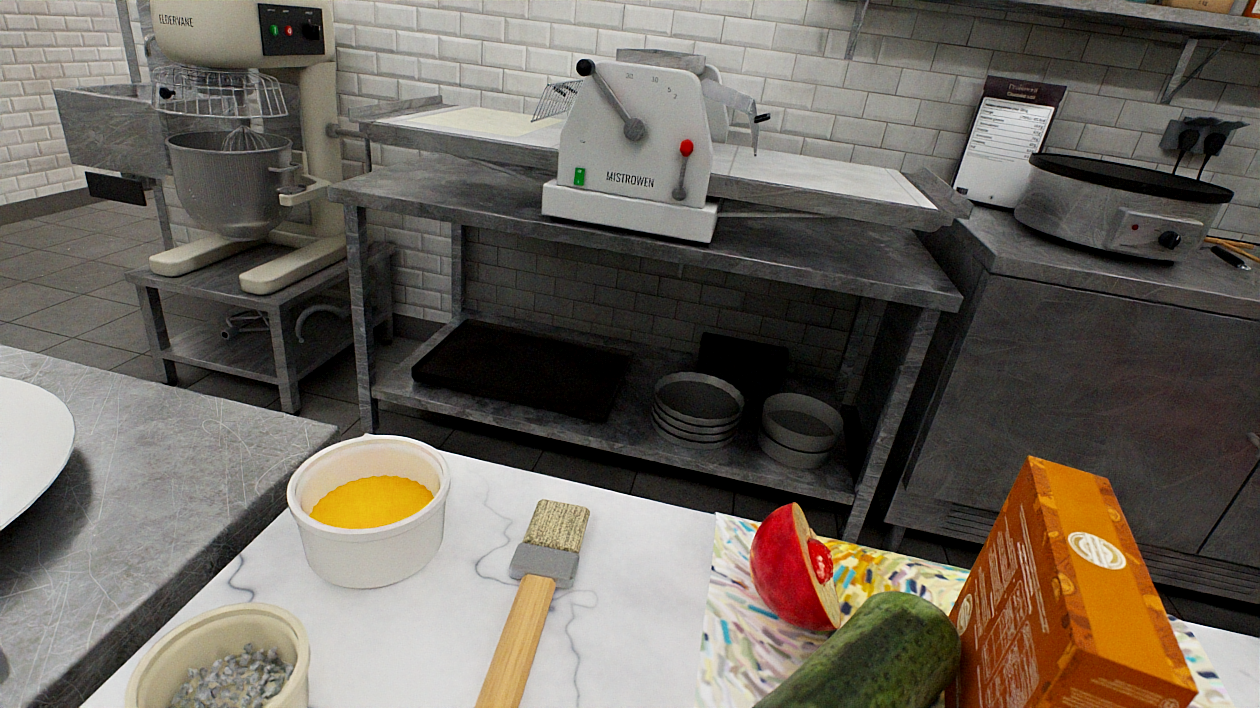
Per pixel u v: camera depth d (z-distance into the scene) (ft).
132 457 1.418
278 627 0.980
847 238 5.444
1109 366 4.364
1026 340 4.414
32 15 10.078
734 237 5.061
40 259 9.253
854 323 6.766
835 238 5.397
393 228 7.728
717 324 7.343
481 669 1.058
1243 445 4.385
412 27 6.681
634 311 7.500
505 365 6.475
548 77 6.600
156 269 6.104
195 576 1.211
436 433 6.556
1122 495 4.732
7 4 9.700
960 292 4.743
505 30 6.495
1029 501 0.985
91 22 11.015
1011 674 0.853
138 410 1.574
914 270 4.816
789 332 7.196
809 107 6.189
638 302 7.441
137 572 1.146
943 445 4.877
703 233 4.644
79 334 7.487
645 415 6.099
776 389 6.588
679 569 1.309
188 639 0.940
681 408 5.791
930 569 1.369
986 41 5.648
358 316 5.655
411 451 1.340
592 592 1.230
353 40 6.872
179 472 1.393
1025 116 5.343
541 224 4.832
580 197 4.730
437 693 1.011
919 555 5.723
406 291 8.063
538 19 6.384
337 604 1.138
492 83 6.748
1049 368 4.459
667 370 6.969
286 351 6.168
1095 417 4.532
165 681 0.911
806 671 0.949
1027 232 4.975
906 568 1.356
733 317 7.266
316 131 6.693
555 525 1.336
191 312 8.307
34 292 8.306
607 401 6.074
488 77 6.731
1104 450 4.619
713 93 4.824
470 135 4.968
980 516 5.245
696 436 5.616
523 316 7.849
